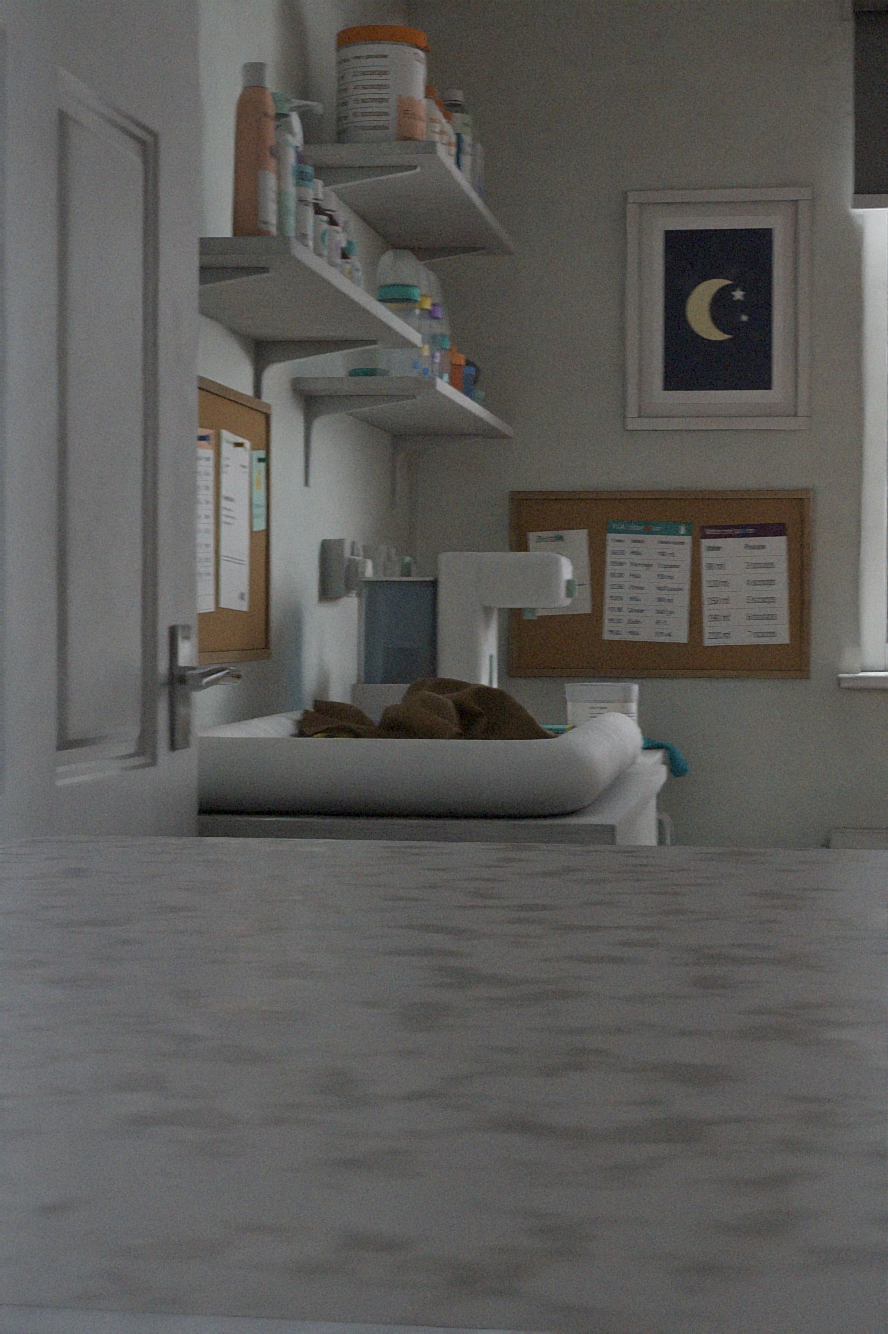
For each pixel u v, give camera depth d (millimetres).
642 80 4068
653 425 4061
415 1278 356
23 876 899
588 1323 334
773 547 4038
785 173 4035
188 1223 388
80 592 1790
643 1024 580
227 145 2805
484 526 4126
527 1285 353
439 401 3342
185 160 2041
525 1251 372
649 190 4054
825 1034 567
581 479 4099
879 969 672
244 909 803
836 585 4038
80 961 680
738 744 4069
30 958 685
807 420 4022
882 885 884
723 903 826
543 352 4104
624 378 4084
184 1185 414
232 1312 338
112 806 1861
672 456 4075
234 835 2214
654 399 4067
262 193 2274
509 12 4100
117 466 1875
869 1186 415
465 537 4132
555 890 863
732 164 4048
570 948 712
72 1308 340
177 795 2035
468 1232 383
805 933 748
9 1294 346
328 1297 346
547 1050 545
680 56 4058
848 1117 473
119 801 1878
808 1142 450
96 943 717
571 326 4096
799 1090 499
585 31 4081
